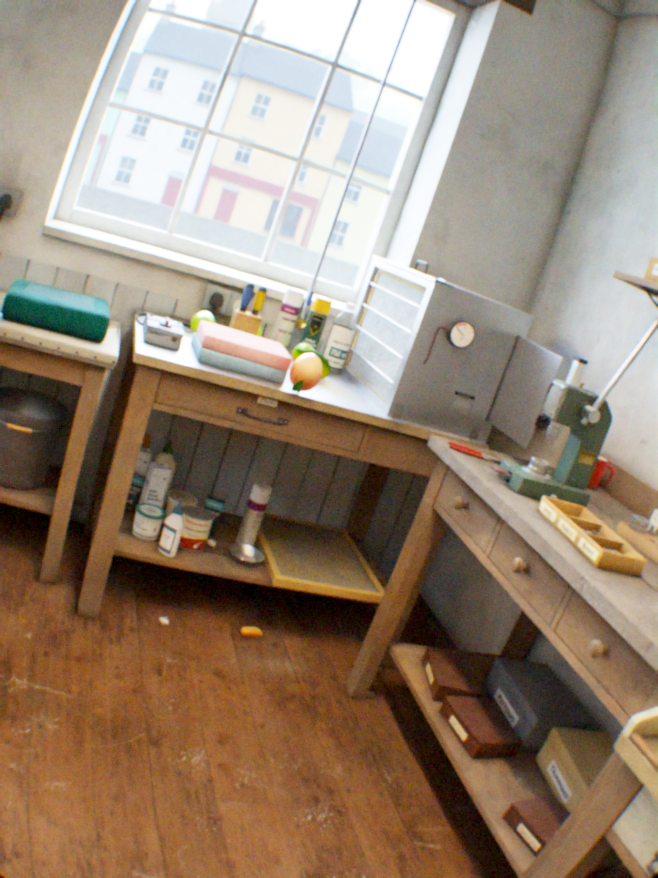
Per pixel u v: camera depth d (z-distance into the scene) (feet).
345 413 7.237
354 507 9.929
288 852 5.128
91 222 8.957
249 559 8.276
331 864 5.119
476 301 7.300
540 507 5.750
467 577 9.662
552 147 9.155
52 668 6.329
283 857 5.054
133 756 5.636
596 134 9.011
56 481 8.256
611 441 7.666
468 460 6.675
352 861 5.217
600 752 5.791
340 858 5.218
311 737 6.730
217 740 6.236
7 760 4.948
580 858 3.178
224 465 9.487
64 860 4.167
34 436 7.495
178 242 9.317
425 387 7.462
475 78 8.625
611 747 5.911
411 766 6.727
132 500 8.358
